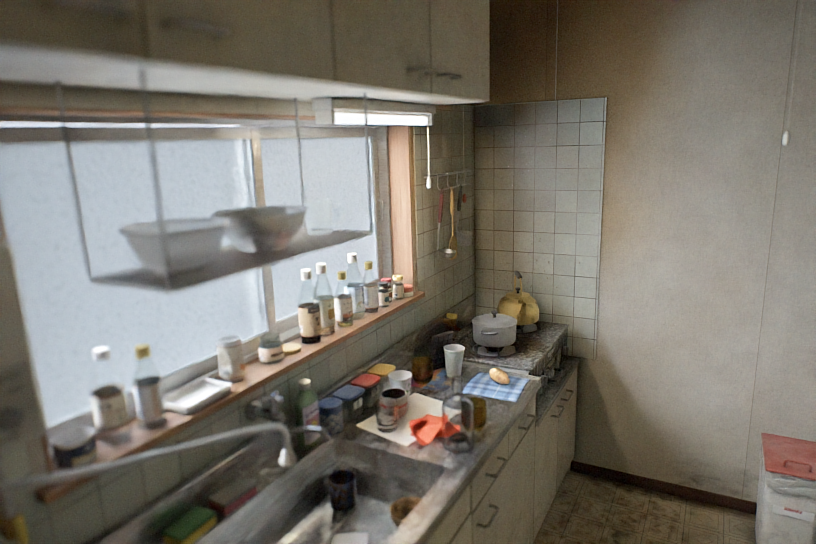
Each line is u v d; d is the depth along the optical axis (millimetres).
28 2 672
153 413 1289
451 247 2536
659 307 2554
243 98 1463
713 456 2581
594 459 2855
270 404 1518
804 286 2276
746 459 2518
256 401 1575
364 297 2091
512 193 2756
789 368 2363
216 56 923
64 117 1004
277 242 1262
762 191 2275
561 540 2430
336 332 1914
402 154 2262
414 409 1912
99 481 1188
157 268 1070
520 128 2670
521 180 2721
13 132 1087
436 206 2490
